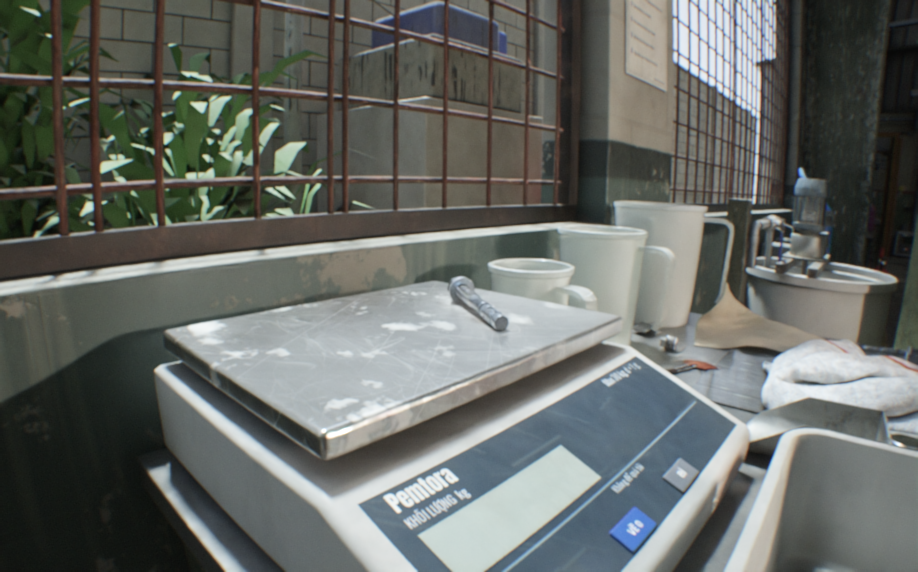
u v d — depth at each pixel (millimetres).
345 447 237
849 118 2704
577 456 296
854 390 420
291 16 2651
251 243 542
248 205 1639
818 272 1392
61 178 398
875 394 405
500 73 3350
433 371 306
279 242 566
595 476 283
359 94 3389
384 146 3144
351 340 363
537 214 916
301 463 251
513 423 308
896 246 2856
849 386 427
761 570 214
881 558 245
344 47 592
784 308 1473
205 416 306
